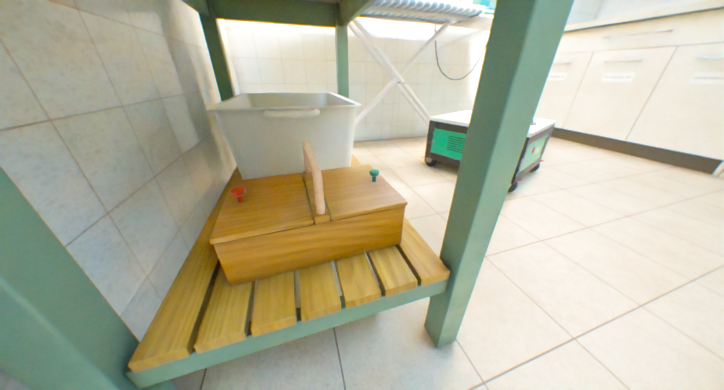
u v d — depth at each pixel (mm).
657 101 1424
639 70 1480
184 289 325
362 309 337
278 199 380
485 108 263
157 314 291
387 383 400
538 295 566
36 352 192
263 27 1349
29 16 283
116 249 365
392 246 413
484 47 1678
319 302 309
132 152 429
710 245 745
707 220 877
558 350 452
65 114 312
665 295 570
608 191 1091
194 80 759
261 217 332
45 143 282
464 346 457
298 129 561
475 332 482
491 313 521
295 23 873
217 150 891
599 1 2015
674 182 1196
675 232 806
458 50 1798
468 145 296
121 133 408
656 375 416
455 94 1964
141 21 511
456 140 1163
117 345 246
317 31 1444
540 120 1174
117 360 244
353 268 365
